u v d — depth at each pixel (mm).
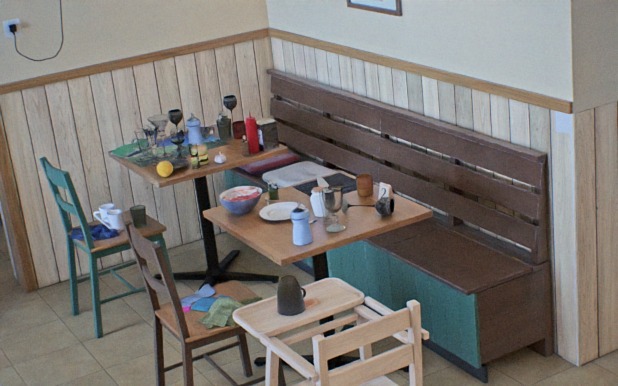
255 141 5168
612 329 4443
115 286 5679
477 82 4468
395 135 5086
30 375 4832
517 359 4503
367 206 4338
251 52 6057
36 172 5592
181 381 4632
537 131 4238
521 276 4305
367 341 3099
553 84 4081
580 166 4115
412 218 4181
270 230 4201
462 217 4694
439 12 4606
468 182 4631
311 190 4591
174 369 4741
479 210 4584
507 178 4489
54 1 5420
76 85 5586
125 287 5652
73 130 5638
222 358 4790
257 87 6132
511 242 4581
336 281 3624
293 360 3118
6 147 5479
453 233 4744
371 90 5272
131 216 5353
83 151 5694
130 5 5628
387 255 4717
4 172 5493
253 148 5177
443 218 4925
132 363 4836
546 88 4123
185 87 5904
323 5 5470
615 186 4241
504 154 4400
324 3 5456
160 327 4307
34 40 5417
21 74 5425
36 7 5381
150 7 5687
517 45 4208
